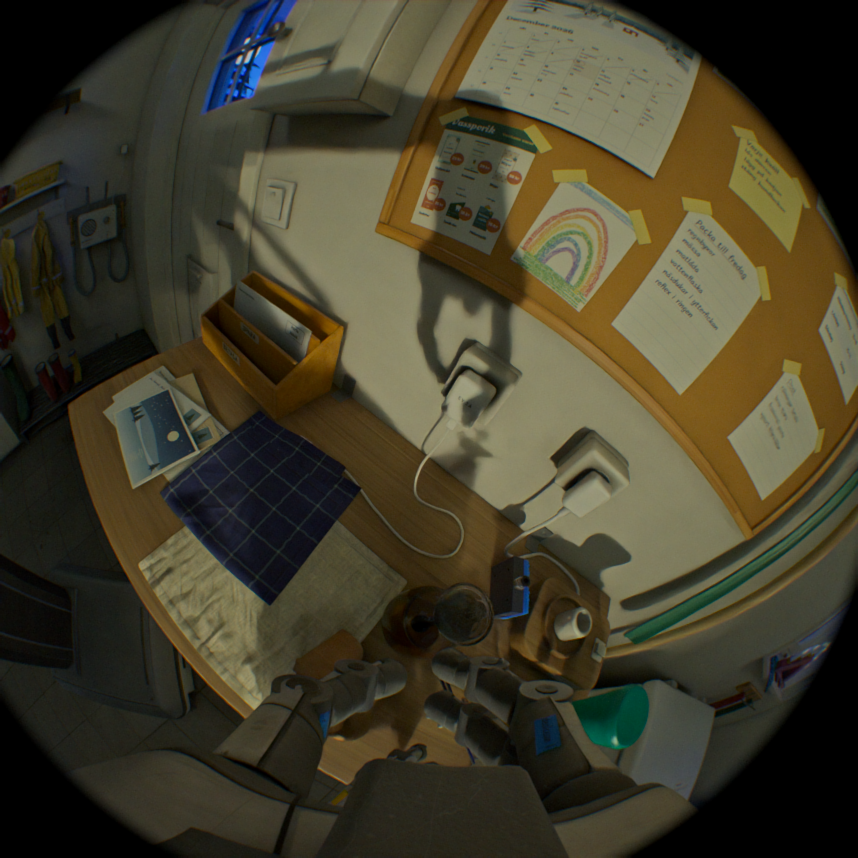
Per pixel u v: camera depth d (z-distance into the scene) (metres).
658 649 0.340
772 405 0.113
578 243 0.187
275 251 0.405
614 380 0.239
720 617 0.178
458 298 0.295
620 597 0.353
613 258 0.175
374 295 0.353
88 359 1.040
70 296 0.749
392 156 0.231
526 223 0.203
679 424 0.201
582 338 0.227
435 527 0.365
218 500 0.282
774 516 0.125
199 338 0.446
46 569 0.442
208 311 0.404
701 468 0.193
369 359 0.416
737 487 0.168
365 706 0.077
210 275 0.719
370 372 0.428
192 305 0.916
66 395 0.848
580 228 0.178
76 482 0.745
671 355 0.181
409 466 0.420
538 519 0.385
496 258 0.239
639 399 0.217
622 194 0.137
